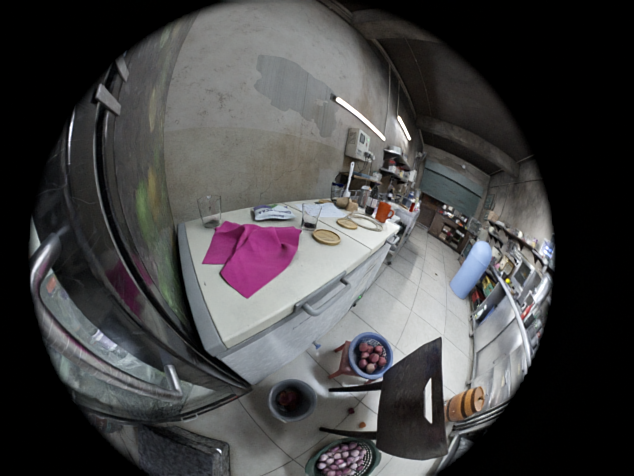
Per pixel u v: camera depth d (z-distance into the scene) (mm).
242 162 668
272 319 282
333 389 678
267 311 280
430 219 4049
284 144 747
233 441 344
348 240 567
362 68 537
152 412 187
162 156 318
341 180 1253
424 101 1049
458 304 1300
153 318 98
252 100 473
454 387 412
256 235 429
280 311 287
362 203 1153
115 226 65
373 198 846
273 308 287
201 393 365
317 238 523
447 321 1091
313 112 697
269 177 823
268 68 362
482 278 1125
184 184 538
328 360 899
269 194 891
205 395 368
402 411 189
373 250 559
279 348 466
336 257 460
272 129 645
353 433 314
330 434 435
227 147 571
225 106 426
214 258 389
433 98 782
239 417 500
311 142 845
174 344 118
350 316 1238
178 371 122
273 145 712
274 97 514
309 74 477
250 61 289
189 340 188
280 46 254
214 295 291
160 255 199
